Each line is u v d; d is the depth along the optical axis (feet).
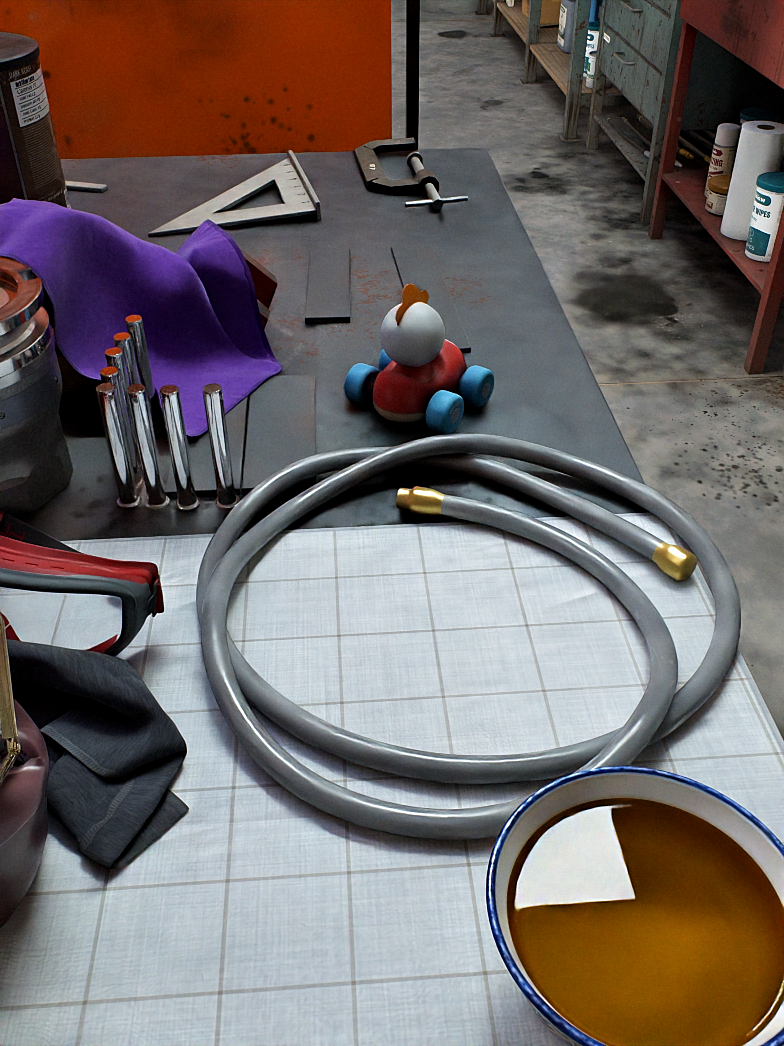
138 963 1.323
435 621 1.842
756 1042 1.049
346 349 2.697
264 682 1.667
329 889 1.408
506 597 1.893
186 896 1.400
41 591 1.594
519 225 3.400
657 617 1.767
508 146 13.015
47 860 1.447
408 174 3.819
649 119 10.473
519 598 1.891
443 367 2.382
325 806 1.483
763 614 5.925
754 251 8.288
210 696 1.698
